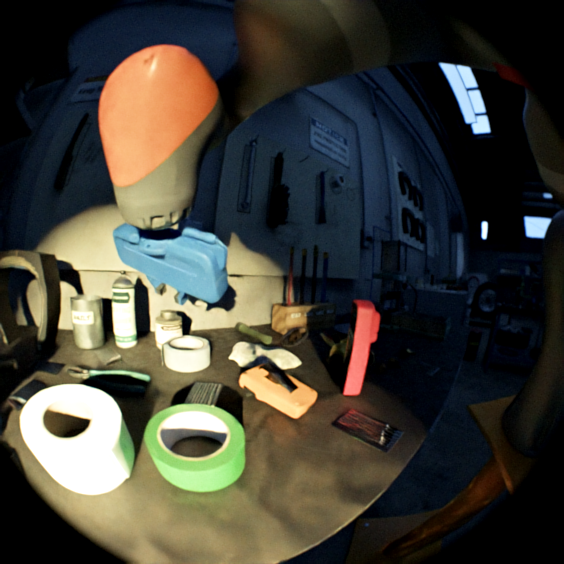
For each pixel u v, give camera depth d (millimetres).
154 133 116
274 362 437
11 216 216
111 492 61
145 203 161
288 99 846
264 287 856
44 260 247
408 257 1722
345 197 1057
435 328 612
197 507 90
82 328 336
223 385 348
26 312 302
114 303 408
